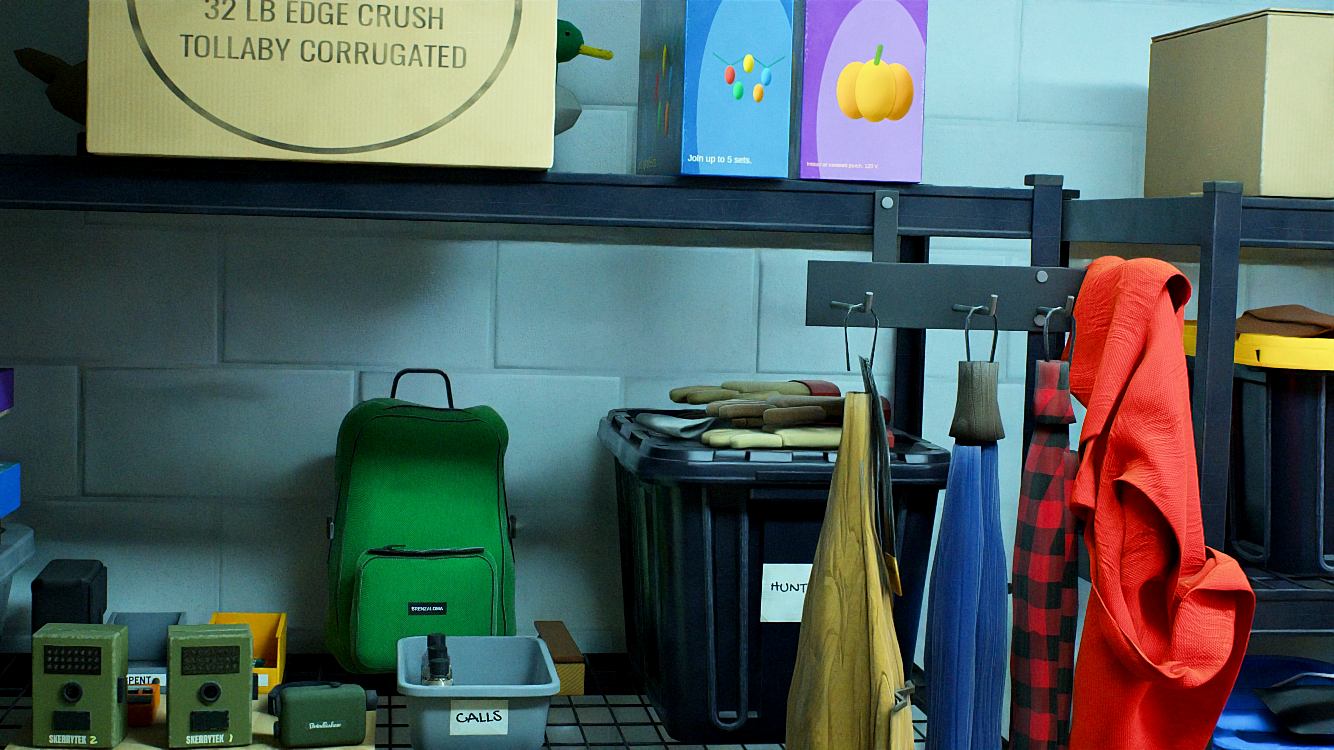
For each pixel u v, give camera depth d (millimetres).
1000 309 2336
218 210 2195
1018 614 2302
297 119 2168
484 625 2653
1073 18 2993
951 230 2327
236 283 2833
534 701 2323
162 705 2488
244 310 2837
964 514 2194
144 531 2840
